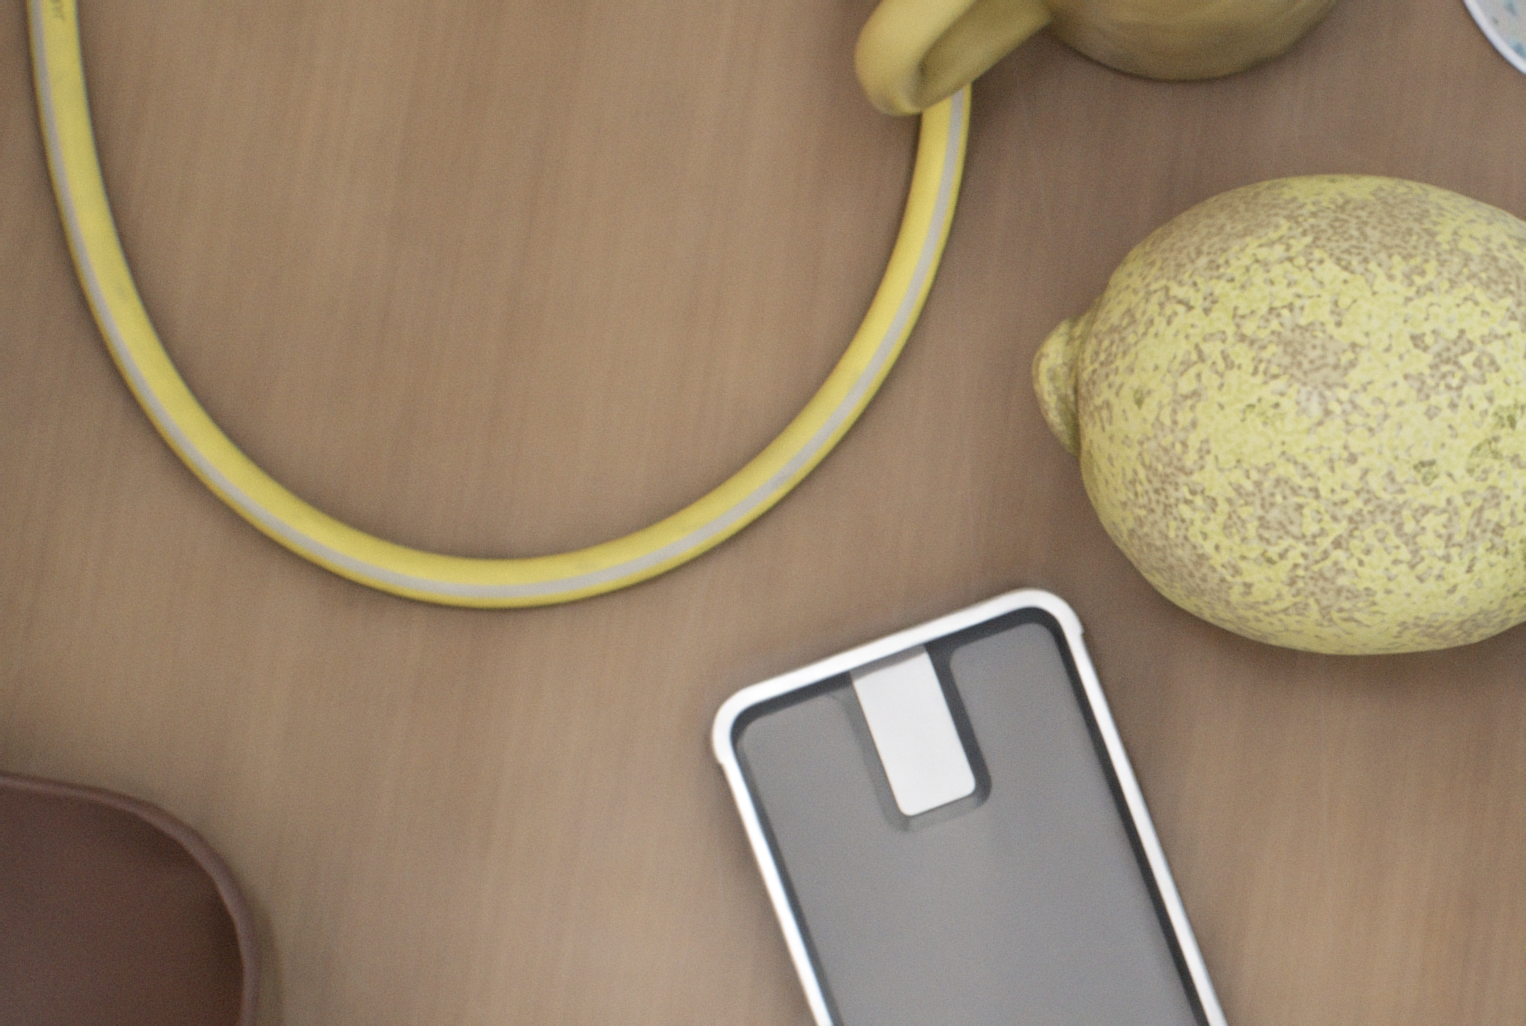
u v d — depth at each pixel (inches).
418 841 28.78
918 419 29.39
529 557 29.08
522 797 28.87
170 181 29.24
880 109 28.37
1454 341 26.90
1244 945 29.08
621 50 29.58
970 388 29.44
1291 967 29.08
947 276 29.53
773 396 29.34
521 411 29.21
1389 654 29.41
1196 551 27.28
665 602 29.11
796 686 28.69
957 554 29.29
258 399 29.09
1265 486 26.89
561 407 29.23
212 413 29.06
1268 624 27.63
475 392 29.20
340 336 29.19
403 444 29.12
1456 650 29.44
